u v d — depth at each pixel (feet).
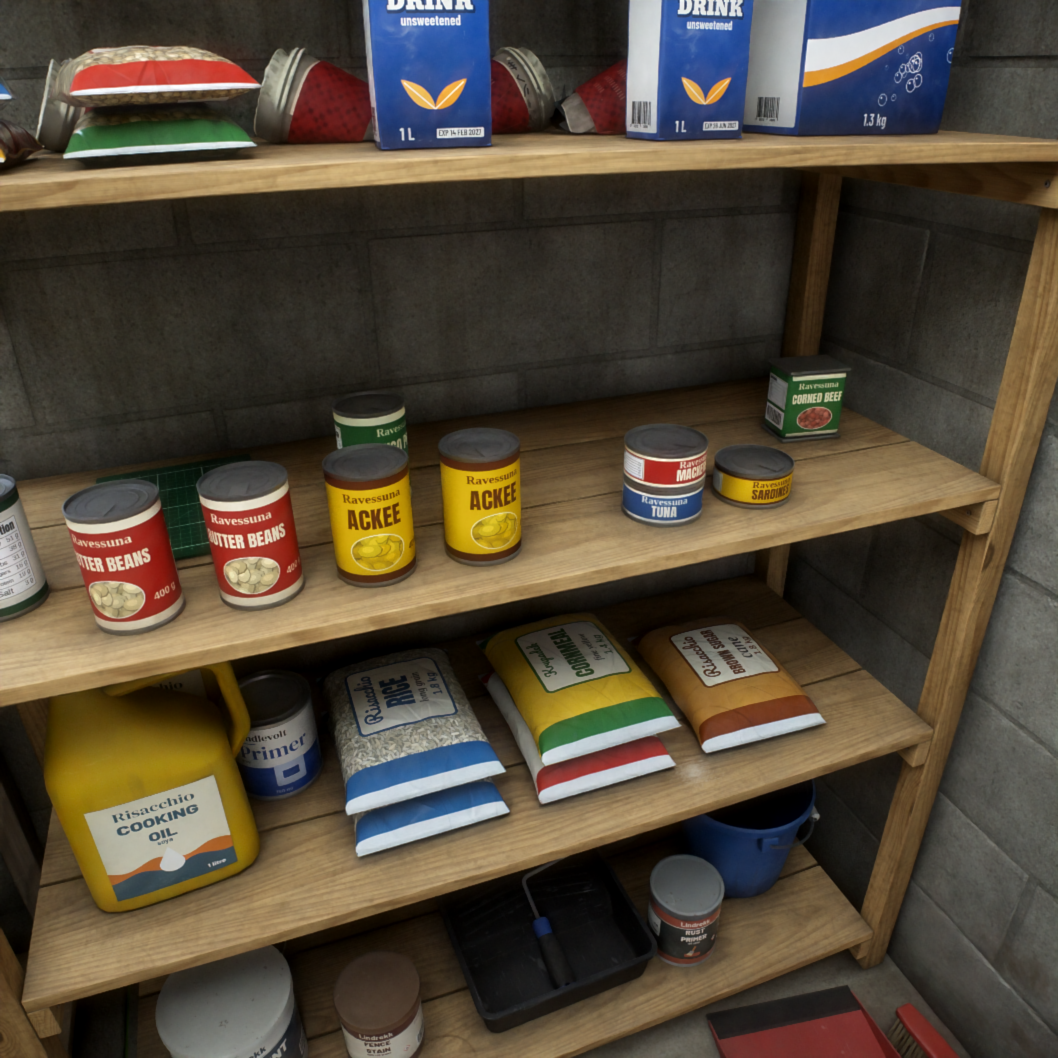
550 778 3.268
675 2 2.152
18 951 4.214
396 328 3.489
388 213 3.278
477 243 3.450
